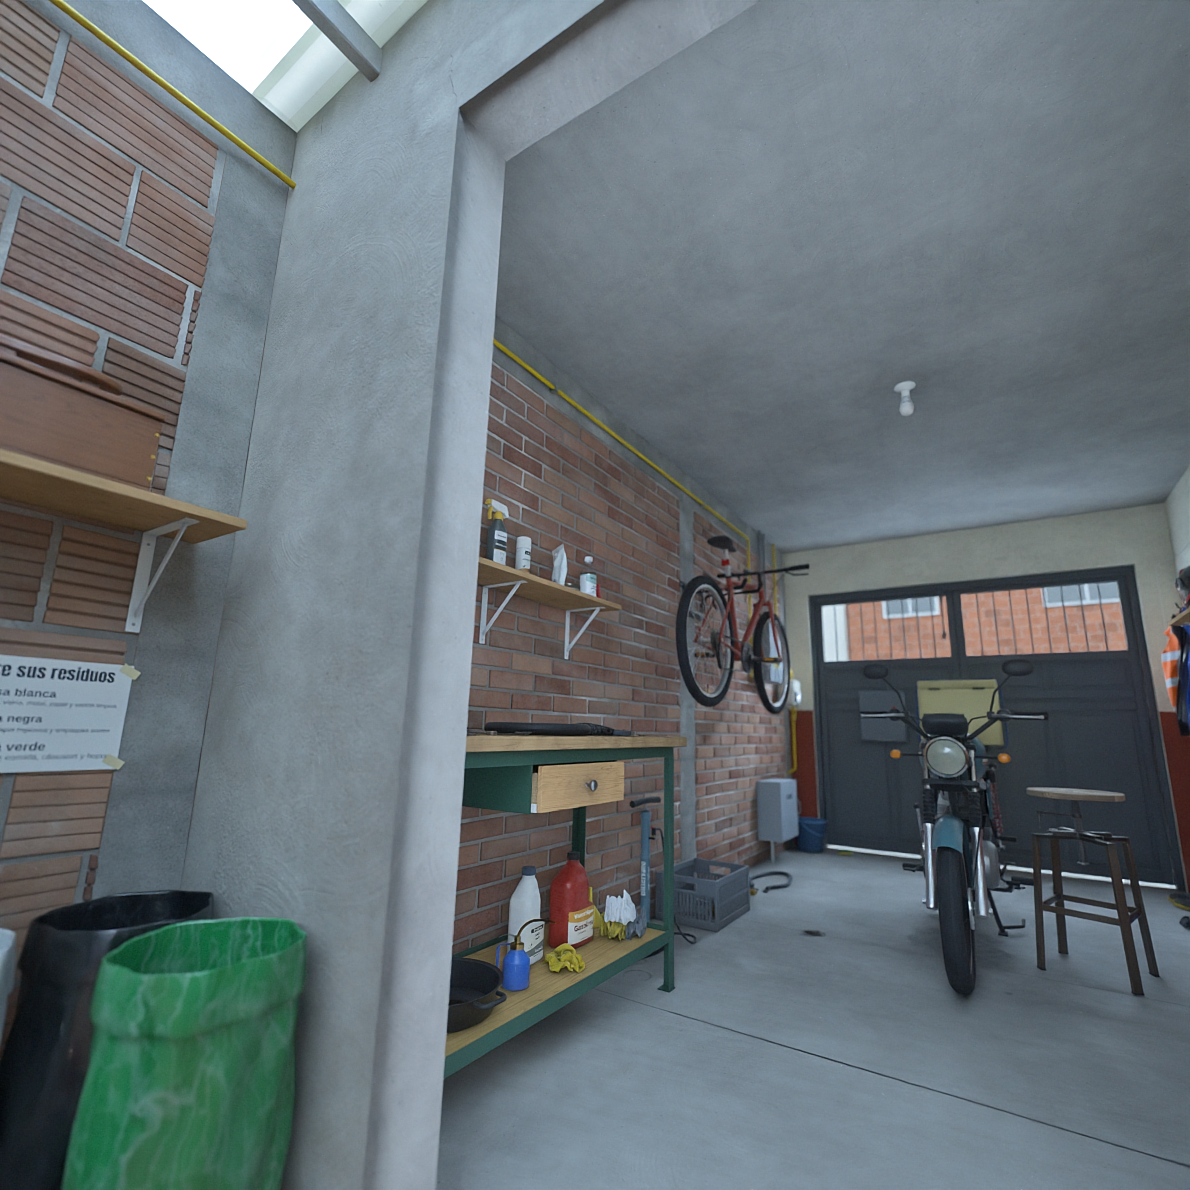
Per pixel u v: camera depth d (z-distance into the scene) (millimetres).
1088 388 2824
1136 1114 1511
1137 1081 1658
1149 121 1602
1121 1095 1591
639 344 2579
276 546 1379
